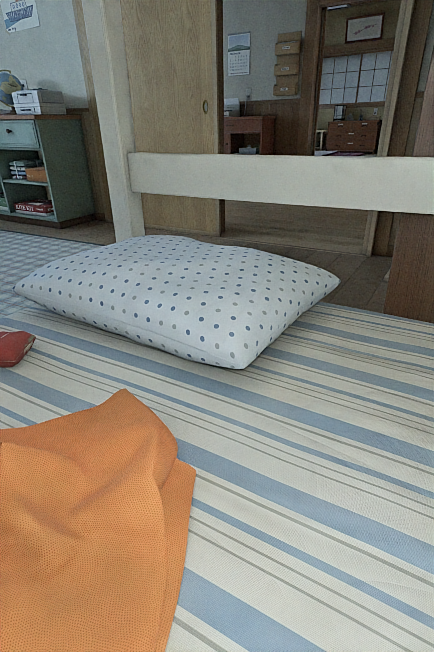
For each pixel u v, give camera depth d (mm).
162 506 359
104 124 1001
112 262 719
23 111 3007
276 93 5193
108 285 672
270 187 873
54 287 726
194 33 2456
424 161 717
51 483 380
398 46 2020
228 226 3232
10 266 2403
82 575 334
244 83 5427
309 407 528
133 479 372
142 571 333
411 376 587
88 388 577
